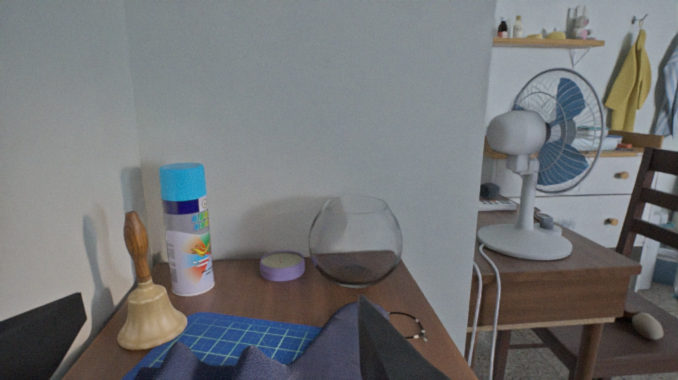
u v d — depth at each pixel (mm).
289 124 673
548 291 844
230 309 543
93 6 515
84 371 418
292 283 618
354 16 642
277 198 702
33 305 386
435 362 435
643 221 1274
